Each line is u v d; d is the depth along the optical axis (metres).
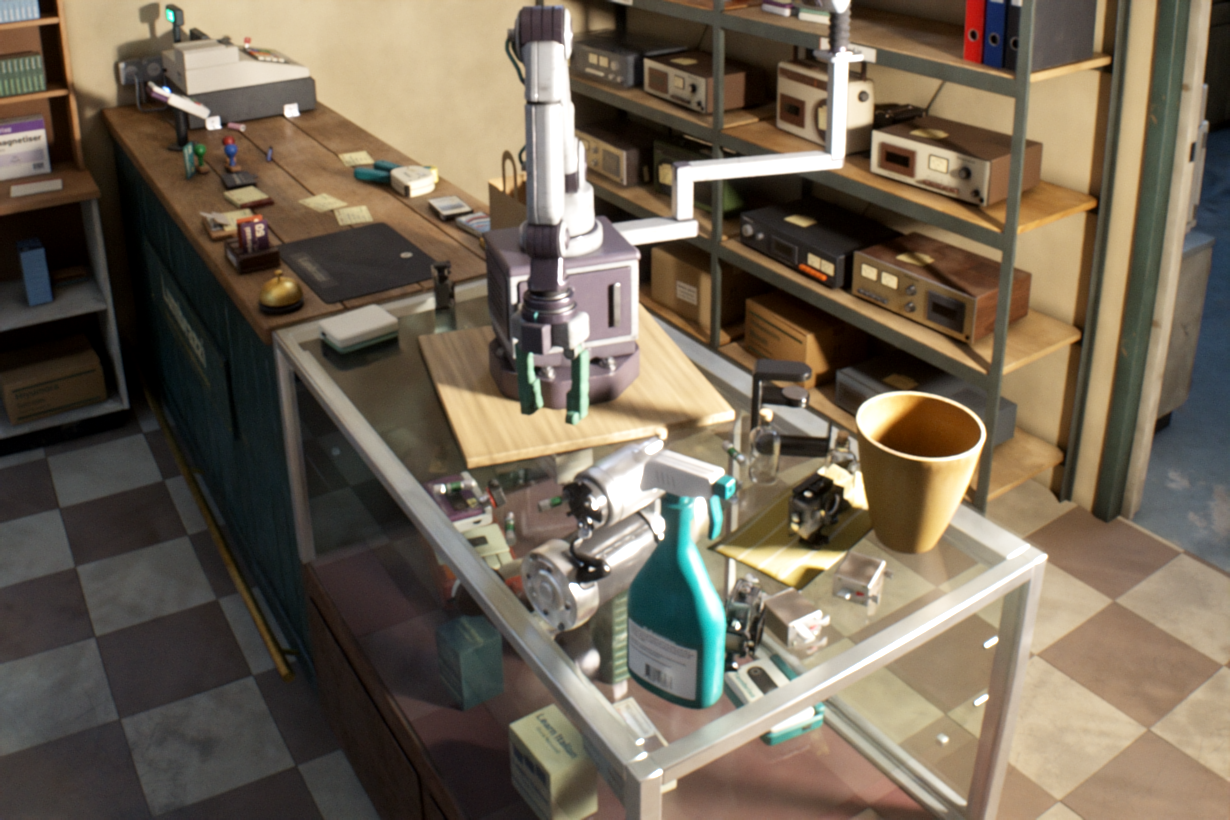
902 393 1.339
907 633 1.159
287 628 2.322
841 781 1.499
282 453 2.099
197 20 3.624
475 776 1.546
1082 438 2.801
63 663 2.398
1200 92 2.496
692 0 3.478
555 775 1.416
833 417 3.100
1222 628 2.312
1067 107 2.720
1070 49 2.509
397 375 2.109
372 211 2.517
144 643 2.472
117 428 3.424
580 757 1.439
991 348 2.696
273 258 2.212
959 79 2.532
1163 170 2.508
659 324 1.934
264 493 2.312
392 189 2.662
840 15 1.698
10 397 3.227
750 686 1.365
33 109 3.410
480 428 1.578
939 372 3.080
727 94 3.531
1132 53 2.536
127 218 3.525
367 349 2.066
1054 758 2.021
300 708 2.278
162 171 2.855
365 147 3.007
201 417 2.868
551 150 1.311
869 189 2.842
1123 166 2.600
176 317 2.887
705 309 3.669
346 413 1.674
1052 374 2.866
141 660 2.416
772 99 3.694
